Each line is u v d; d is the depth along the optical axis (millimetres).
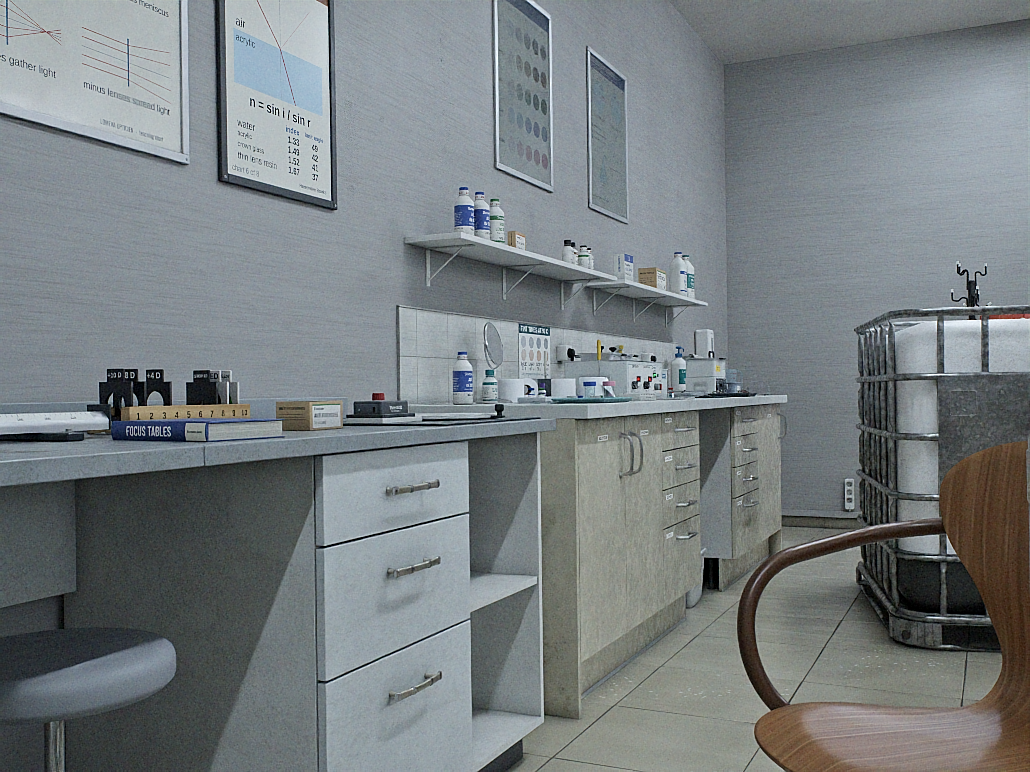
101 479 1901
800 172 6706
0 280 1856
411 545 1938
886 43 6472
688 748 2595
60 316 1974
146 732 1856
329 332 2773
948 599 3540
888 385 3863
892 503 3687
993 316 3980
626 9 5078
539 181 4043
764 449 5156
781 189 6760
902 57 6432
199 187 2325
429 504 2001
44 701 1281
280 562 1723
